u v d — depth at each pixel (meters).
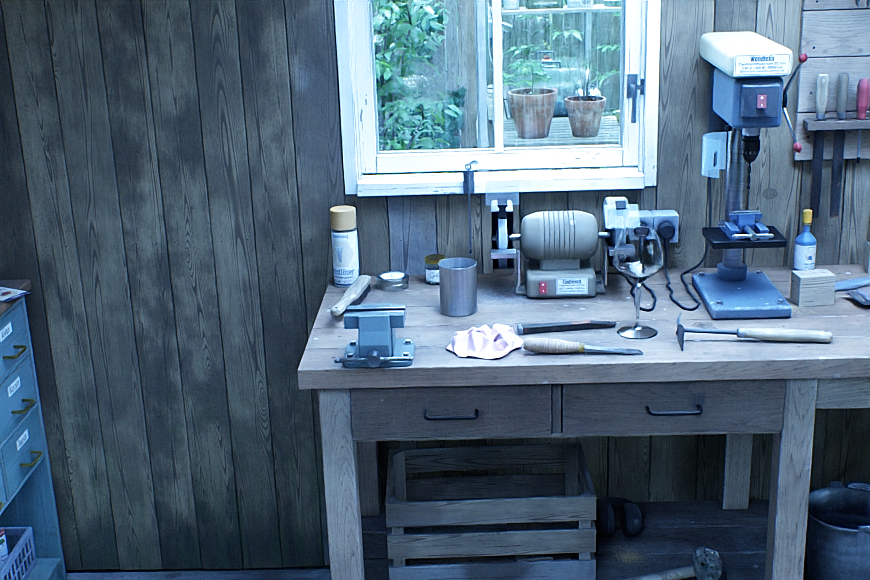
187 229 3.133
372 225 3.117
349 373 2.538
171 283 3.184
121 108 3.037
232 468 3.350
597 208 3.087
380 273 3.076
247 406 3.289
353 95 3.026
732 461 3.199
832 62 2.933
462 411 2.580
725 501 3.237
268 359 3.243
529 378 2.531
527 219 2.928
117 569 3.484
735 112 2.633
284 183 3.088
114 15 2.964
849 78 2.944
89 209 3.123
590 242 2.904
